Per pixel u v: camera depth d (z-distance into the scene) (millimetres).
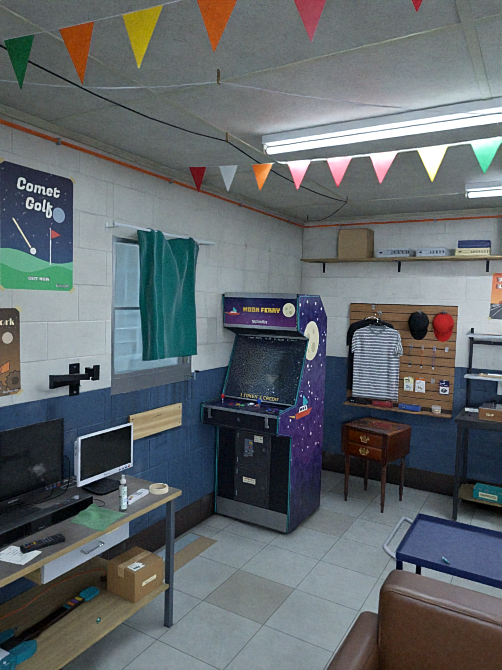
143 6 1479
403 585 1710
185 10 1493
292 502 3709
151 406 3312
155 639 2546
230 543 3575
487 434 4409
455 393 4530
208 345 3844
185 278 3373
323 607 2855
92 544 2148
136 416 3159
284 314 3677
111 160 2860
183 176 3416
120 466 2677
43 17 1553
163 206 3301
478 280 4395
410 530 2120
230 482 3931
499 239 4299
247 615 2762
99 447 2540
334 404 5124
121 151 2910
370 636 1746
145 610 2780
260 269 4481
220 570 3214
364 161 3015
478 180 3386
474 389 4448
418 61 1763
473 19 1489
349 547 3567
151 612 2764
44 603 2428
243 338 4111
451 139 2574
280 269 4821
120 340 3170
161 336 3087
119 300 3133
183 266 3297
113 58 1806
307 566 3294
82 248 2746
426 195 3891
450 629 1595
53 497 2455
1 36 1675
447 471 4591
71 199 2659
